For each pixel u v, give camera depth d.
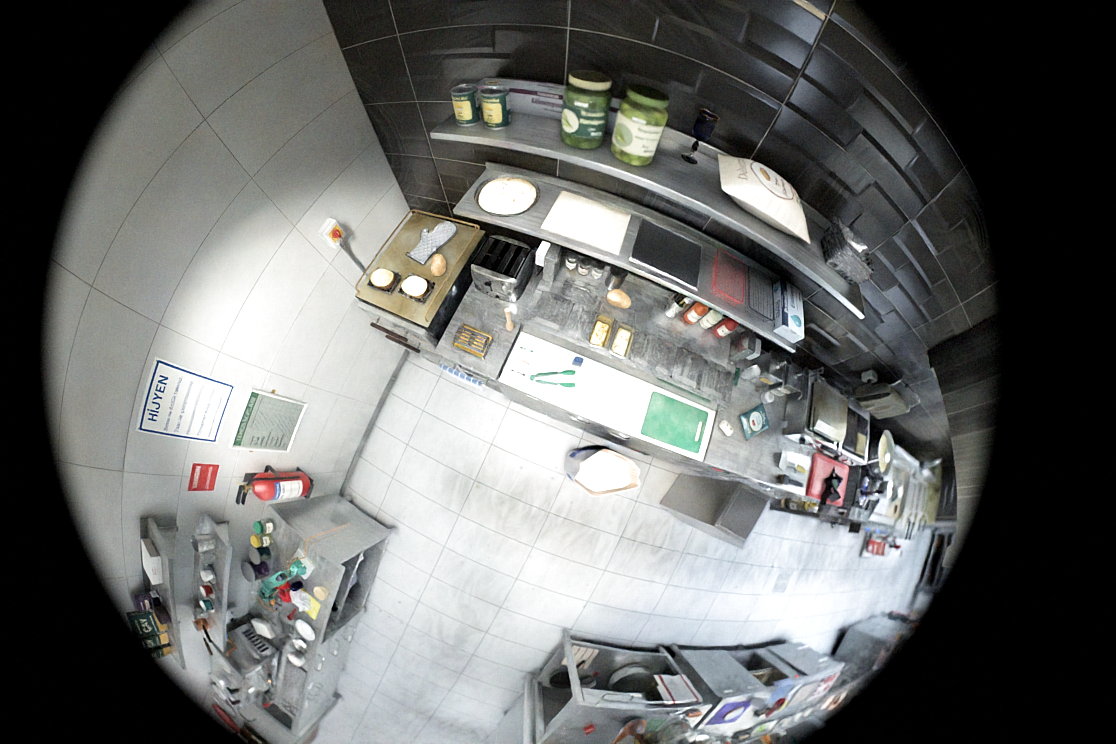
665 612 1.525
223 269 0.637
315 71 0.552
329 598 0.926
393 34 0.522
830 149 0.349
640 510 1.844
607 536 1.793
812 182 0.468
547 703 1.029
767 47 0.246
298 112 0.612
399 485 1.942
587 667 1.255
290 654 0.687
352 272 1.338
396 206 1.432
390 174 1.260
